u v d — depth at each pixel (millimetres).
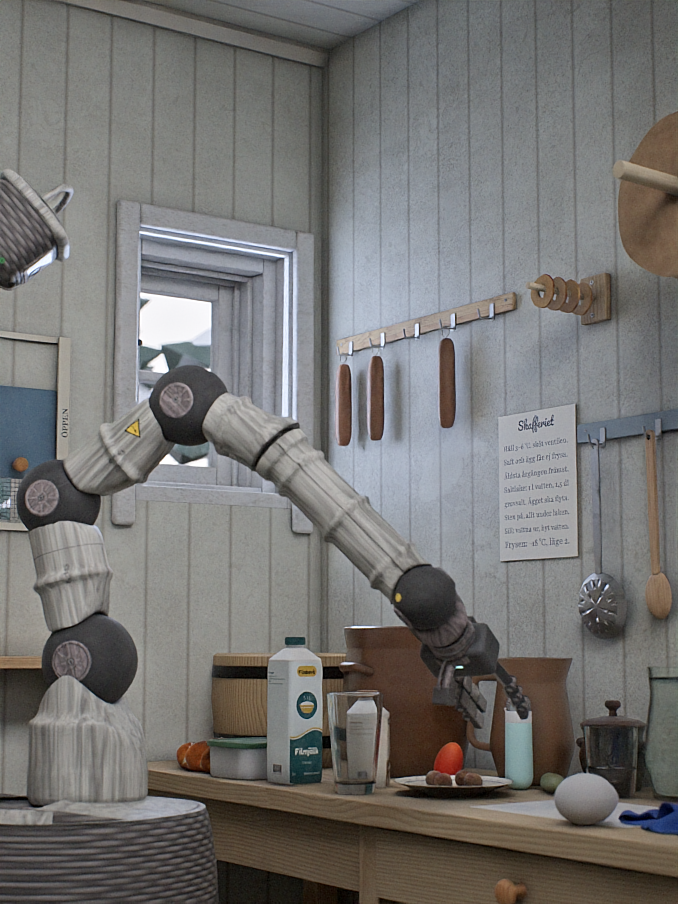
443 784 2289
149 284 3268
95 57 3065
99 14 3080
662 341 2494
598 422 2588
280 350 3285
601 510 2582
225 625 3109
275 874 3120
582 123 2684
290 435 2030
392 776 2596
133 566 3005
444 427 2884
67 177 3004
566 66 2728
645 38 2572
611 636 2518
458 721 2609
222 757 2597
